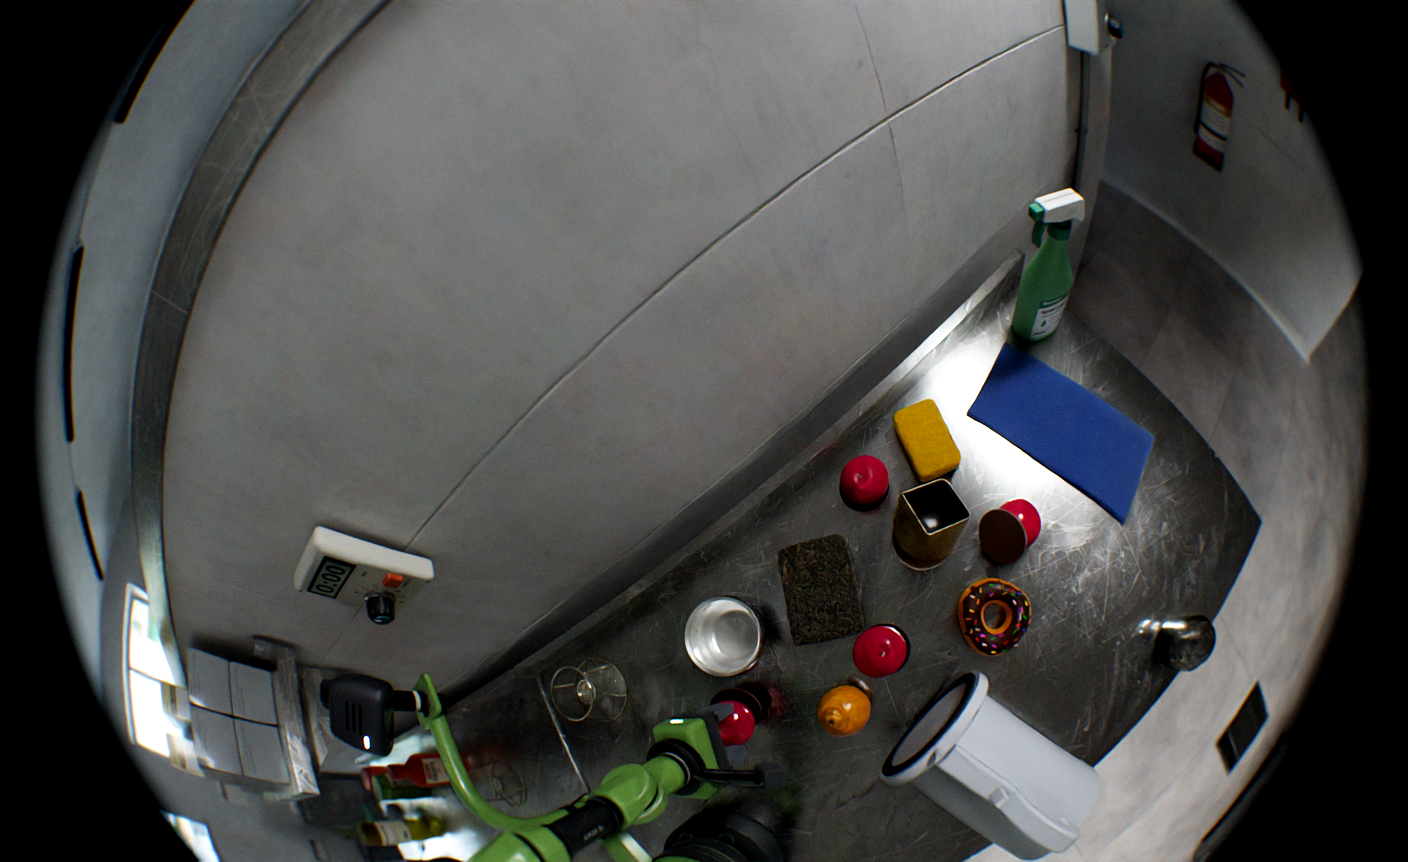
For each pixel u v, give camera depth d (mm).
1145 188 1061
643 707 559
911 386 584
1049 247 384
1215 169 549
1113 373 432
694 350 405
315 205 152
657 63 207
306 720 306
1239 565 200
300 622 335
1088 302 1198
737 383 473
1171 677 216
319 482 263
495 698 665
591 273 296
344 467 272
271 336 176
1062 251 374
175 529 156
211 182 85
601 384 374
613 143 236
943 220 460
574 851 176
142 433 102
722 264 351
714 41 209
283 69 79
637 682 583
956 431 535
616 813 226
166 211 628
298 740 237
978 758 246
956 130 358
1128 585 320
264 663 304
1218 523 252
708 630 569
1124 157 1068
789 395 545
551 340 317
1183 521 296
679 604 616
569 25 165
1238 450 626
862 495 513
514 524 439
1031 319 480
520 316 288
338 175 151
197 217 88
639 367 384
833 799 381
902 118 319
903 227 432
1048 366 493
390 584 332
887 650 411
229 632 255
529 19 151
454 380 290
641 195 272
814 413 613
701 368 427
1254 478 537
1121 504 364
